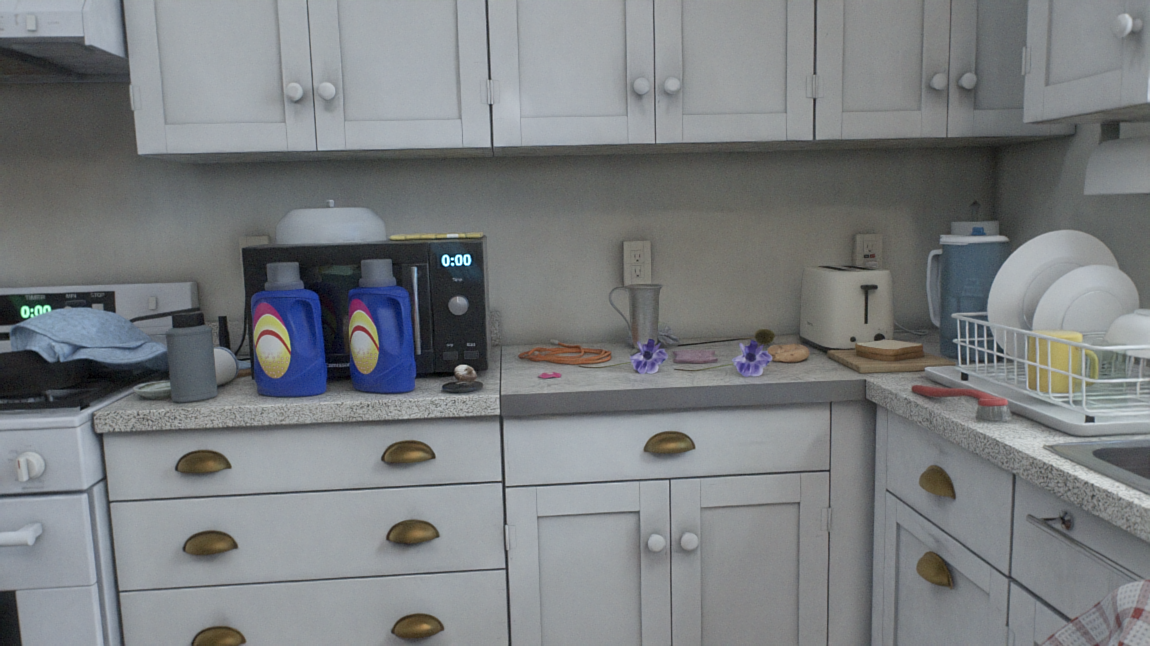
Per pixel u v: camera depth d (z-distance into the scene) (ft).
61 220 6.892
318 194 7.028
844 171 7.359
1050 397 4.420
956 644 4.658
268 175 6.976
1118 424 4.002
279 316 5.315
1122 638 2.980
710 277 7.387
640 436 5.492
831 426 5.596
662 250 7.322
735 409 5.520
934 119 6.291
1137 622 2.959
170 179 6.918
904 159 7.388
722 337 7.403
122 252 6.963
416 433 5.377
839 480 5.650
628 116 6.107
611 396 5.367
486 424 5.406
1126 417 4.324
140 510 5.301
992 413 4.342
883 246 7.476
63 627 5.124
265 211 7.012
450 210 7.132
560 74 6.056
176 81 5.857
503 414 5.326
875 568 5.620
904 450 5.134
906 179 7.413
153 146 5.876
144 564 5.348
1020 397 4.823
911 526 5.081
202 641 5.376
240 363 6.440
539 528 5.547
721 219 7.328
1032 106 5.233
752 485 5.599
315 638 5.502
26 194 6.844
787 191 7.342
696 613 5.686
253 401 5.309
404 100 5.996
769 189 7.327
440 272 5.776
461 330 5.840
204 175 6.935
